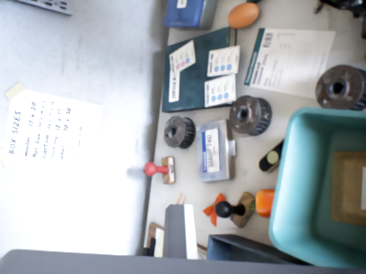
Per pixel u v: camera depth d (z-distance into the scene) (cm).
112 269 9.7
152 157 101.1
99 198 94.1
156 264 9.8
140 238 100.7
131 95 96.8
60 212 89.2
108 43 92.8
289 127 57.9
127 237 98.7
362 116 49.7
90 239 93.5
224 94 77.4
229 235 72.6
